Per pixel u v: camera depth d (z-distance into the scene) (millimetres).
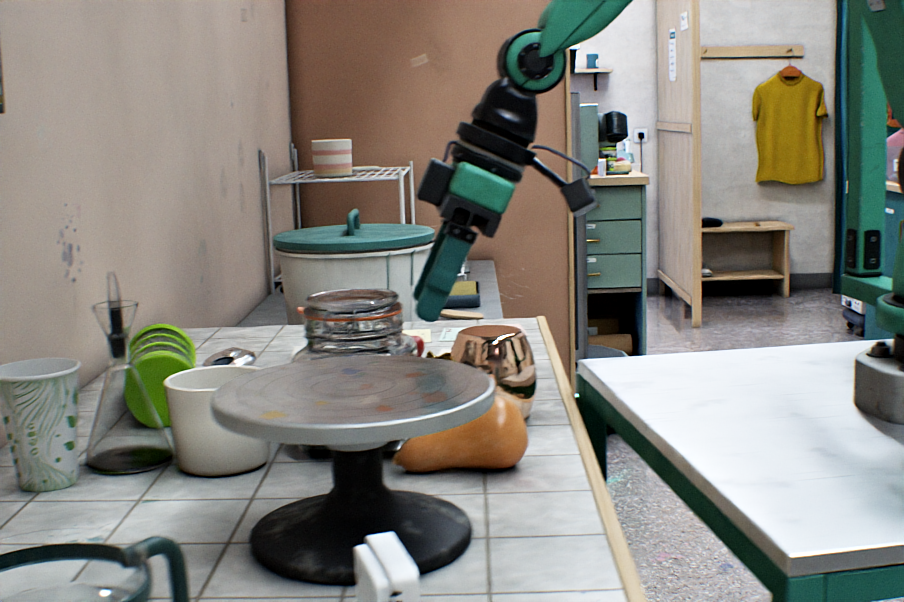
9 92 1158
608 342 4878
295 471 1016
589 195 914
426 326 1676
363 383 828
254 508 922
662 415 1015
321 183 3091
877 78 1161
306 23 3012
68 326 1323
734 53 6875
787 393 1073
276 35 2860
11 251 1158
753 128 6973
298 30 3015
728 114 6960
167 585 771
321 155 2637
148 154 1682
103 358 1448
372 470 820
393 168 3043
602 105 6964
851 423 964
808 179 6966
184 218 1890
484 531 856
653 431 973
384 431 725
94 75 1436
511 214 3098
